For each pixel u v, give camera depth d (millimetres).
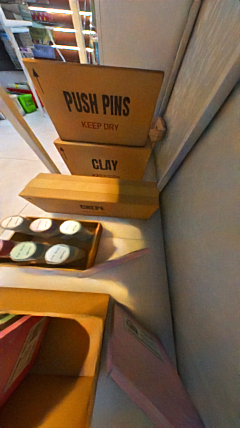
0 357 119
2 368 124
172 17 367
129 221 362
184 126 316
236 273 123
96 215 357
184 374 175
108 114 236
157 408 92
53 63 176
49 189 274
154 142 509
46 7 1566
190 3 345
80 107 227
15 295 200
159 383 115
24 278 252
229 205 144
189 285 195
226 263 136
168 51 427
